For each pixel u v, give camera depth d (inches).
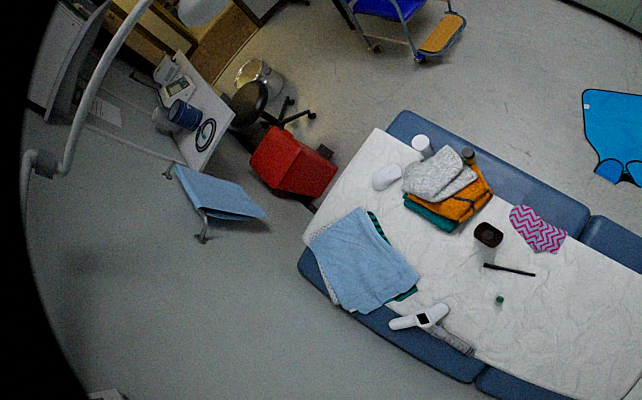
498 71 72.27
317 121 70.20
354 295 27.71
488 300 28.34
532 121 68.36
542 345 26.79
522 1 79.58
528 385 25.44
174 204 19.58
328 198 31.51
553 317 27.62
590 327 27.11
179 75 32.21
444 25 69.45
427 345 27.03
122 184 12.36
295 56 77.29
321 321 24.22
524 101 69.80
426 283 28.92
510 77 71.71
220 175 37.09
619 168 64.46
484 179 31.73
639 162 64.74
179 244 15.97
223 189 27.79
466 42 75.18
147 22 48.93
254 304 18.67
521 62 72.93
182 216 19.53
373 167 32.27
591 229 30.27
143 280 8.90
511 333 27.29
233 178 40.96
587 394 24.68
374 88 72.09
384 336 27.52
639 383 23.27
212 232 22.63
